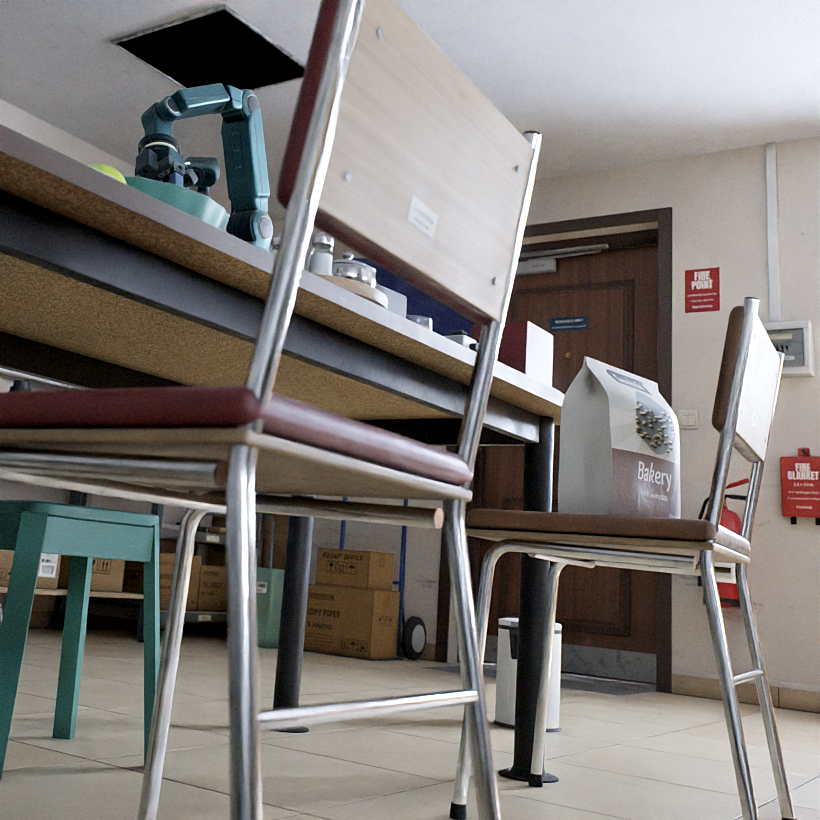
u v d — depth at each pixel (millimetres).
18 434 868
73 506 1789
